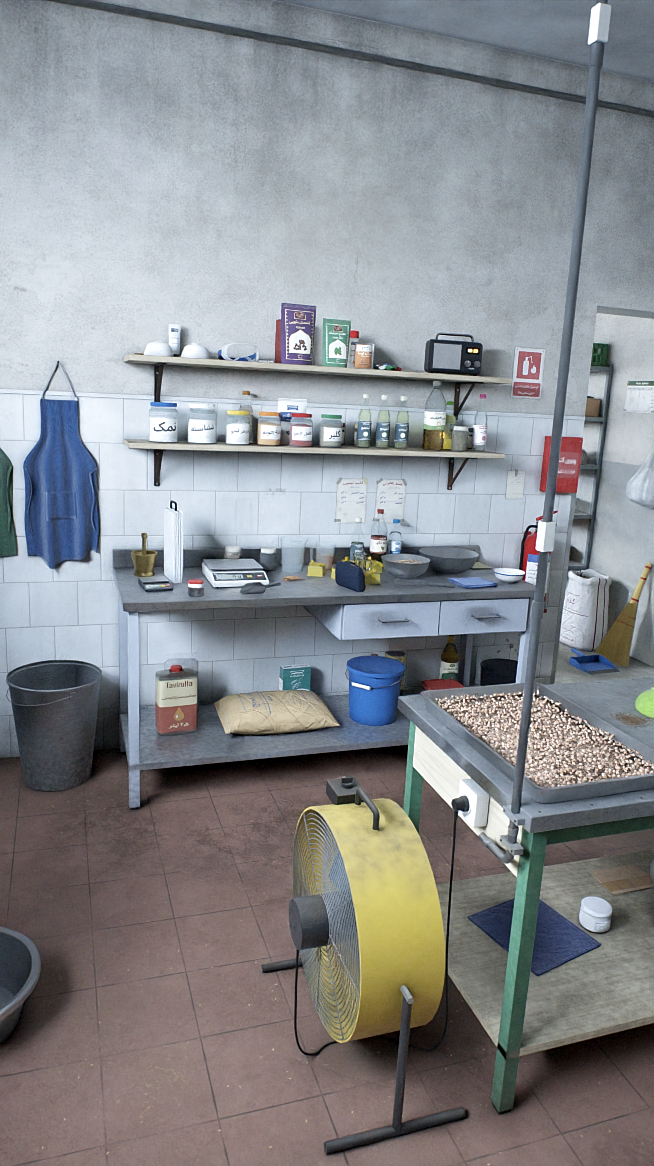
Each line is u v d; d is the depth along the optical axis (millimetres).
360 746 3387
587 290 3904
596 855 2972
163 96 3136
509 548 4090
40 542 3356
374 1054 2008
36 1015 2078
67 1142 1727
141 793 3269
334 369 3331
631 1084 1950
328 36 3276
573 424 4046
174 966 2286
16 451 3258
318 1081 1919
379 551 3709
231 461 3544
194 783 3377
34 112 3011
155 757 3155
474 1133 1798
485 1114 1849
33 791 3239
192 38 3122
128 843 2901
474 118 3541
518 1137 1793
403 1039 1721
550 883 2463
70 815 3072
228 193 3292
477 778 1846
